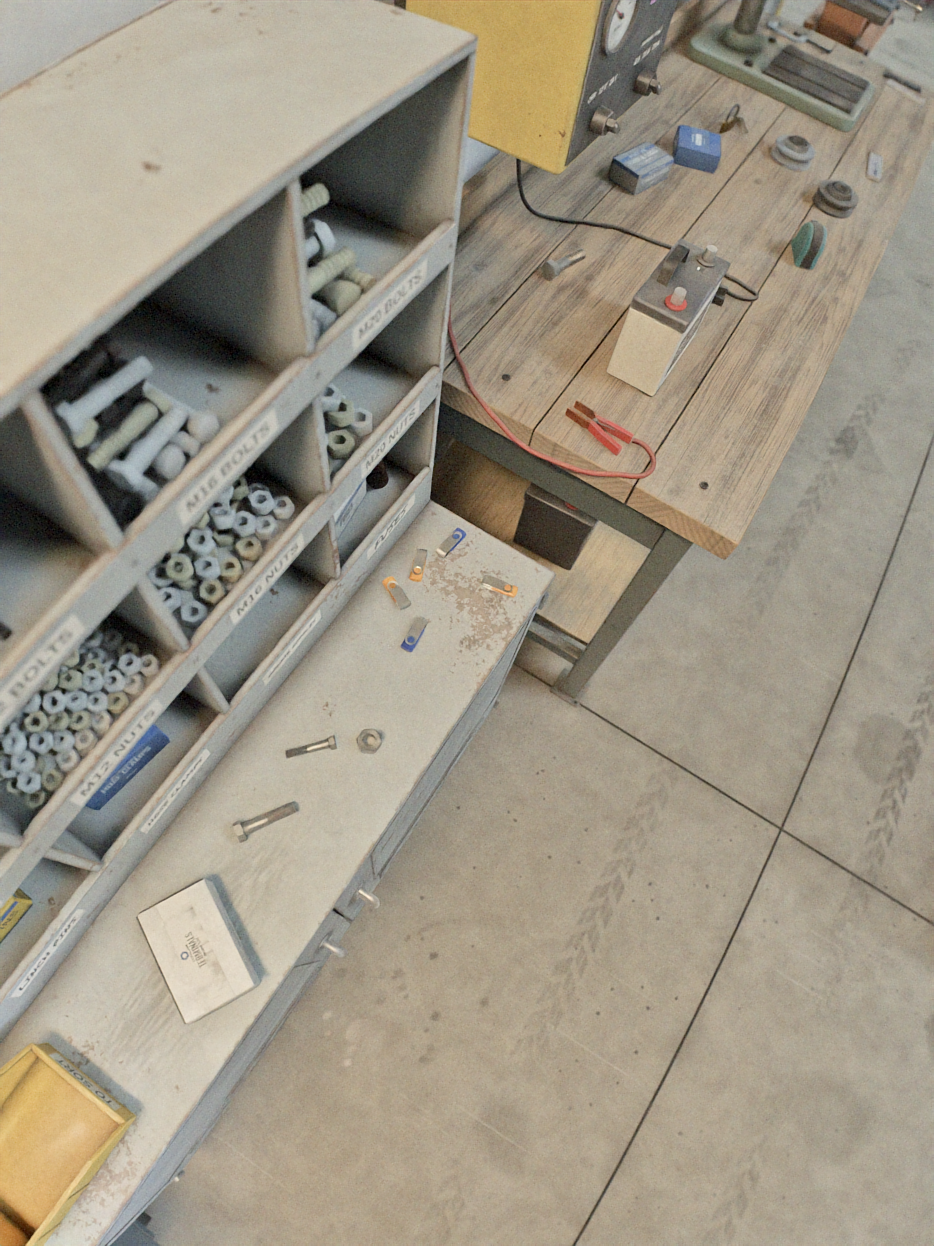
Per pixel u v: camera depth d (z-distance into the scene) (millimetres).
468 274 1223
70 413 506
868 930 1688
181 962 819
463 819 1737
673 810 1781
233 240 531
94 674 690
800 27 1773
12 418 402
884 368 2474
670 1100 1514
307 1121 1455
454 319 1176
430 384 865
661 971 1626
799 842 1767
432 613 1068
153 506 534
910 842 1783
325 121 469
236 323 619
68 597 499
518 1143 1463
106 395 526
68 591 501
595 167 1381
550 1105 1498
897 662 1993
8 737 649
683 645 1967
